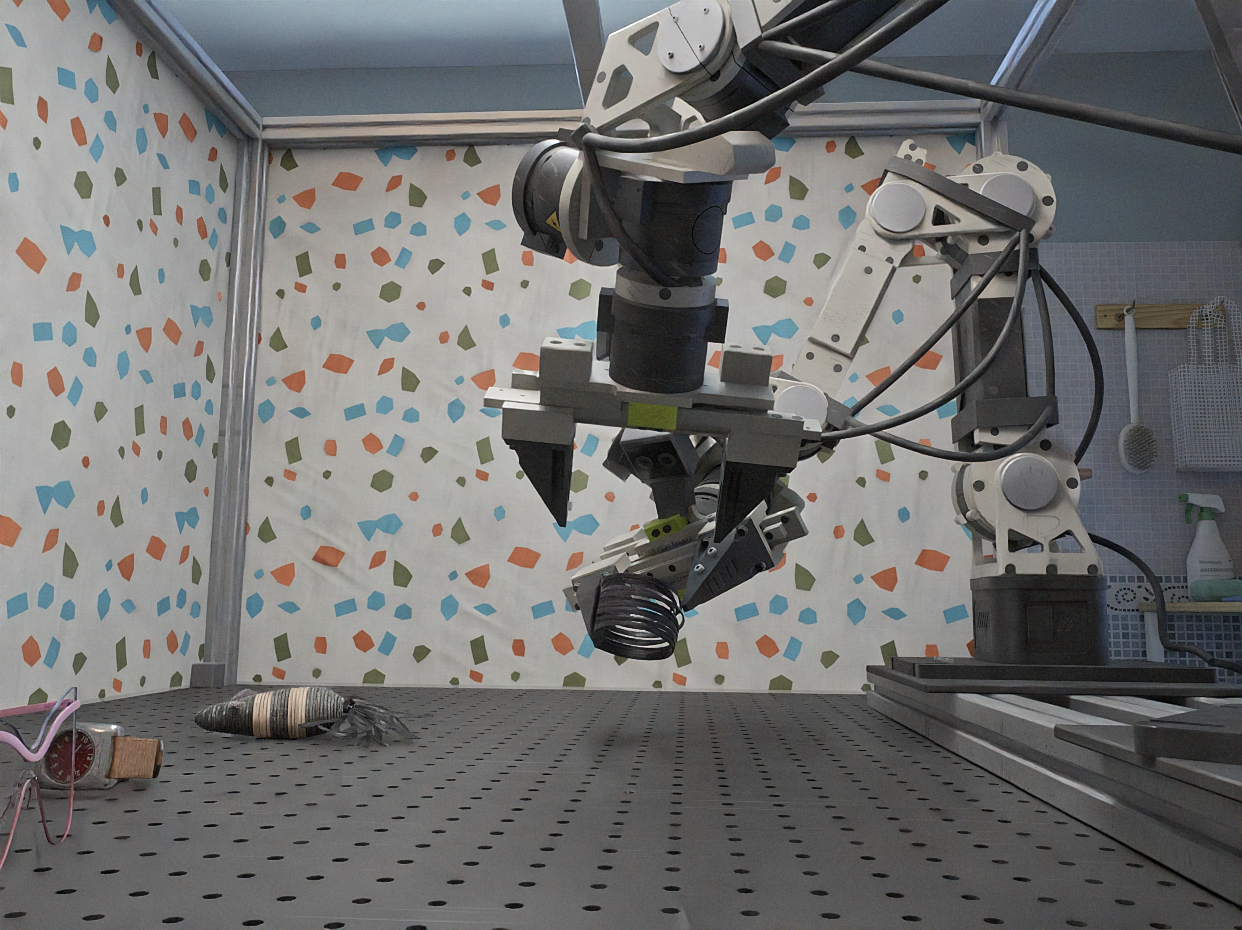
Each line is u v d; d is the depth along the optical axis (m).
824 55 0.466
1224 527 2.329
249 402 1.230
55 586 0.897
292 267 1.262
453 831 0.424
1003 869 0.371
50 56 0.890
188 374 1.136
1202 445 2.335
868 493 1.172
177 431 1.111
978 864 0.378
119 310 0.998
